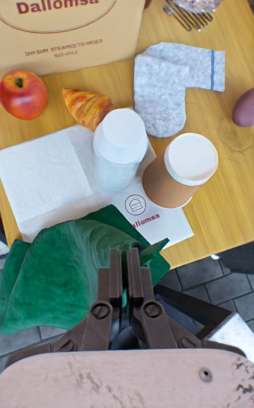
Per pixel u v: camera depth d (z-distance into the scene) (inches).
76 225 12.62
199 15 19.68
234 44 19.63
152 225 15.90
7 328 14.00
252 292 46.11
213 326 18.89
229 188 17.04
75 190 15.85
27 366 3.68
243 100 16.50
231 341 17.77
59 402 3.31
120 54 17.52
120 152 10.75
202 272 45.77
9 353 39.99
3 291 14.11
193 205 16.51
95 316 5.08
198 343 4.78
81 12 13.71
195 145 12.82
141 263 7.43
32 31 13.90
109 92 17.59
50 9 13.06
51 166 16.00
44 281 13.72
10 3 12.22
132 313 5.62
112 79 17.83
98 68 17.90
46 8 12.95
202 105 18.17
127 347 33.91
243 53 19.54
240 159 17.59
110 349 5.30
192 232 16.08
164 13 19.53
